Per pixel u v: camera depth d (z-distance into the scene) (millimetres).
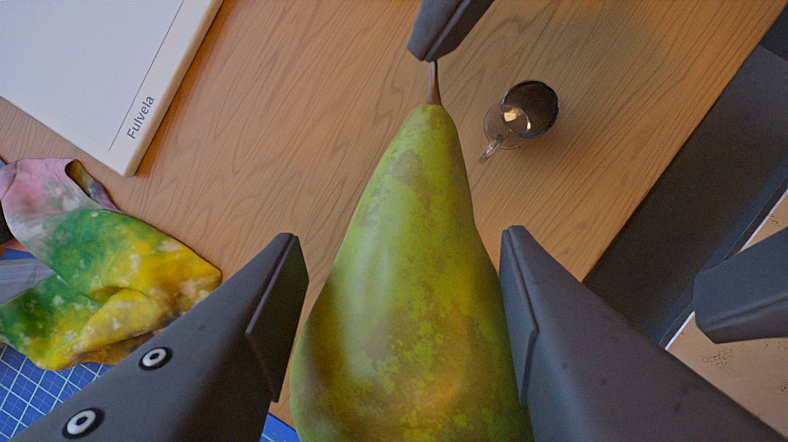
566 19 376
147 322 415
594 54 377
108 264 420
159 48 405
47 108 425
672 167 863
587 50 377
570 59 380
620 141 382
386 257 95
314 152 416
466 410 84
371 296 93
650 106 376
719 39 364
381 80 401
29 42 419
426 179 99
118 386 64
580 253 397
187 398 62
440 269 94
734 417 53
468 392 84
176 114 427
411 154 101
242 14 409
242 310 78
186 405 61
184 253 429
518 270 83
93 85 417
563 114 385
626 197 387
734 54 364
